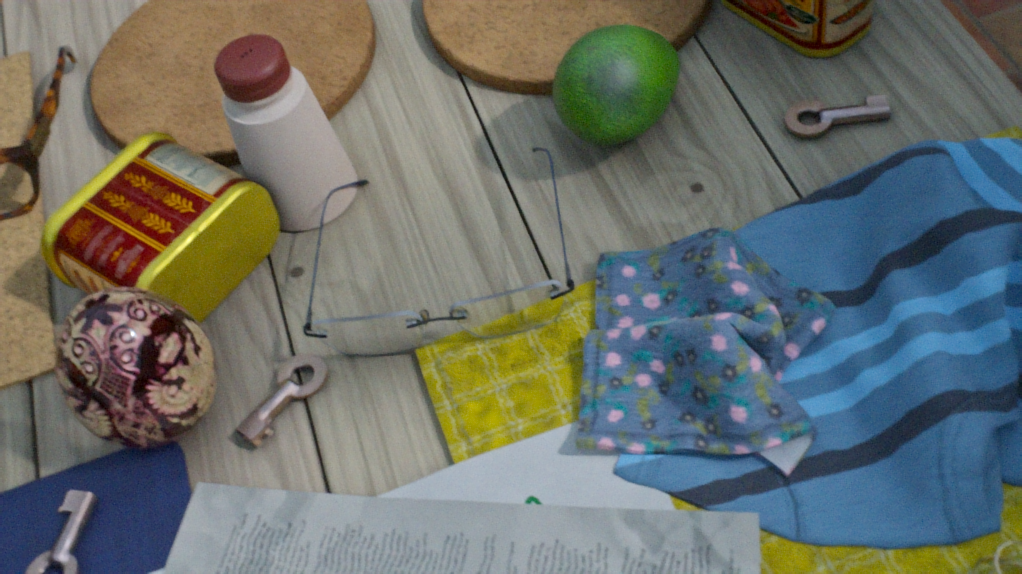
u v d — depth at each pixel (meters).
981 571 0.528
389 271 0.688
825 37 0.721
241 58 0.647
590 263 0.669
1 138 0.805
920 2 0.751
